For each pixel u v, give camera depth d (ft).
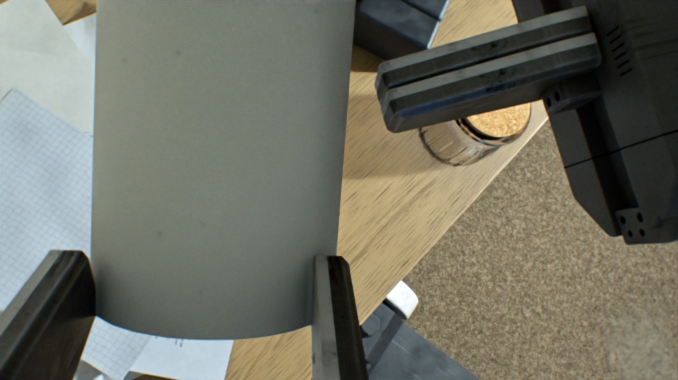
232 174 0.394
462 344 4.086
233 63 0.385
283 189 0.414
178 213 0.393
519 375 4.147
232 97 0.387
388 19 1.478
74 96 1.417
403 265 1.551
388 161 1.596
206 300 0.402
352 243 1.528
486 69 0.475
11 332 0.330
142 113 0.391
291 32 0.400
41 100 1.396
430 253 4.155
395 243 1.557
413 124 0.519
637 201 0.482
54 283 0.378
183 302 0.401
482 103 0.507
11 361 0.311
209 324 0.404
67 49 1.437
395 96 0.481
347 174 1.560
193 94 0.384
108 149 0.414
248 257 0.407
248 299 0.411
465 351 4.082
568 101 0.496
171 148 0.388
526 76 0.472
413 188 1.599
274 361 1.424
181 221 0.394
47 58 1.420
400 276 1.543
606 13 0.456
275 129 0.403
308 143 0.425
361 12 1.466
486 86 0.474
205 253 0.397
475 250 4.245
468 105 0.499
